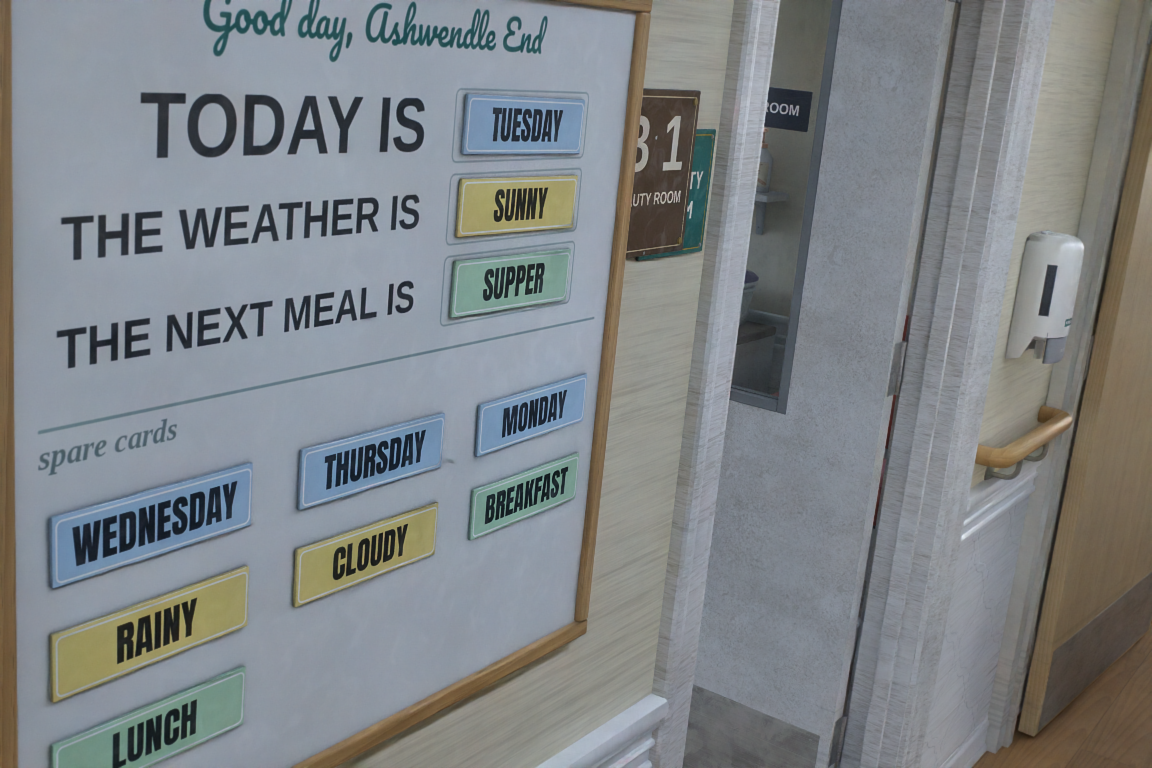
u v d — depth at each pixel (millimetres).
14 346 923
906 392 2766
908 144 2632
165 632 1087
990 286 2671
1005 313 2844
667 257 1643
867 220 2705
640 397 1663
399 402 1270
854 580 2839
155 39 962
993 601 3275
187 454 1071
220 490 1102
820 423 2833
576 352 1500
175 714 1116
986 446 2852
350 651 1291
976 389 2738
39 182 911
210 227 1040
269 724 1220
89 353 974
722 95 1666
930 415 2731
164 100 979
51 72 900
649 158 1548
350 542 1250
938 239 2679
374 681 1332
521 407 1429
